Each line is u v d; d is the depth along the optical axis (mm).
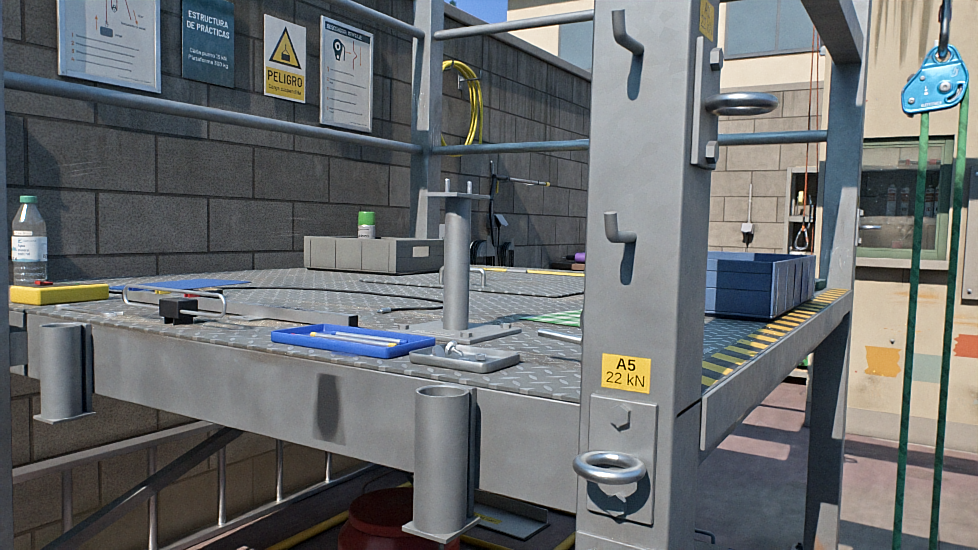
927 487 3230
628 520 717
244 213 2690
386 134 3362
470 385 822
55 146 2098
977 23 3668
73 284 1454
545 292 1842
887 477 3348
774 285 1394
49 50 2069
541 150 2905
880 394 3973
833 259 2336
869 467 3484
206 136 2530
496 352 943
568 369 896
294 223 2905
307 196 2957
